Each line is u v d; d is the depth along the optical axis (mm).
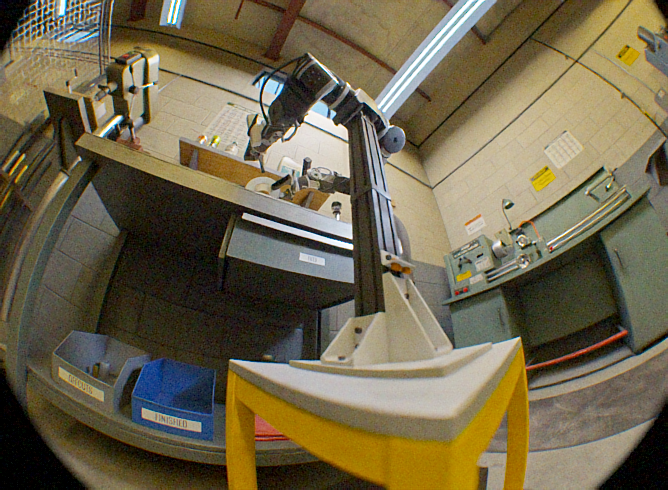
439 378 120
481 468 121
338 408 88
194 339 695
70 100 285
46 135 435
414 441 53
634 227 409
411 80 2301
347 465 63
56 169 488
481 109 2306
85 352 236
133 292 624
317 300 844
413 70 2194
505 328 998
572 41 991
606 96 772
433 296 1664
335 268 629
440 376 121
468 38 2410
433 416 55
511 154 1826
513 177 1764
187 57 1613
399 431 60
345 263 659
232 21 2214
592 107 945
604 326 609
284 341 914
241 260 497
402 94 2461
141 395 253
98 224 624
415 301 294
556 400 404
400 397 87
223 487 193
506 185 1825
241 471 122
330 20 2391
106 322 471
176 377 481
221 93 1601
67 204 252
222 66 1839
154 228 636
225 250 488
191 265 860
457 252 1718
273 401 132
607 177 707
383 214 384
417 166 2963
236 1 1961
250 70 2070
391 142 711
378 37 2596
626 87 524
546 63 1395
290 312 1016
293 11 1994
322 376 182
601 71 755
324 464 432
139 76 690
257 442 308
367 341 220
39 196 366
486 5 1329
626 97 537
